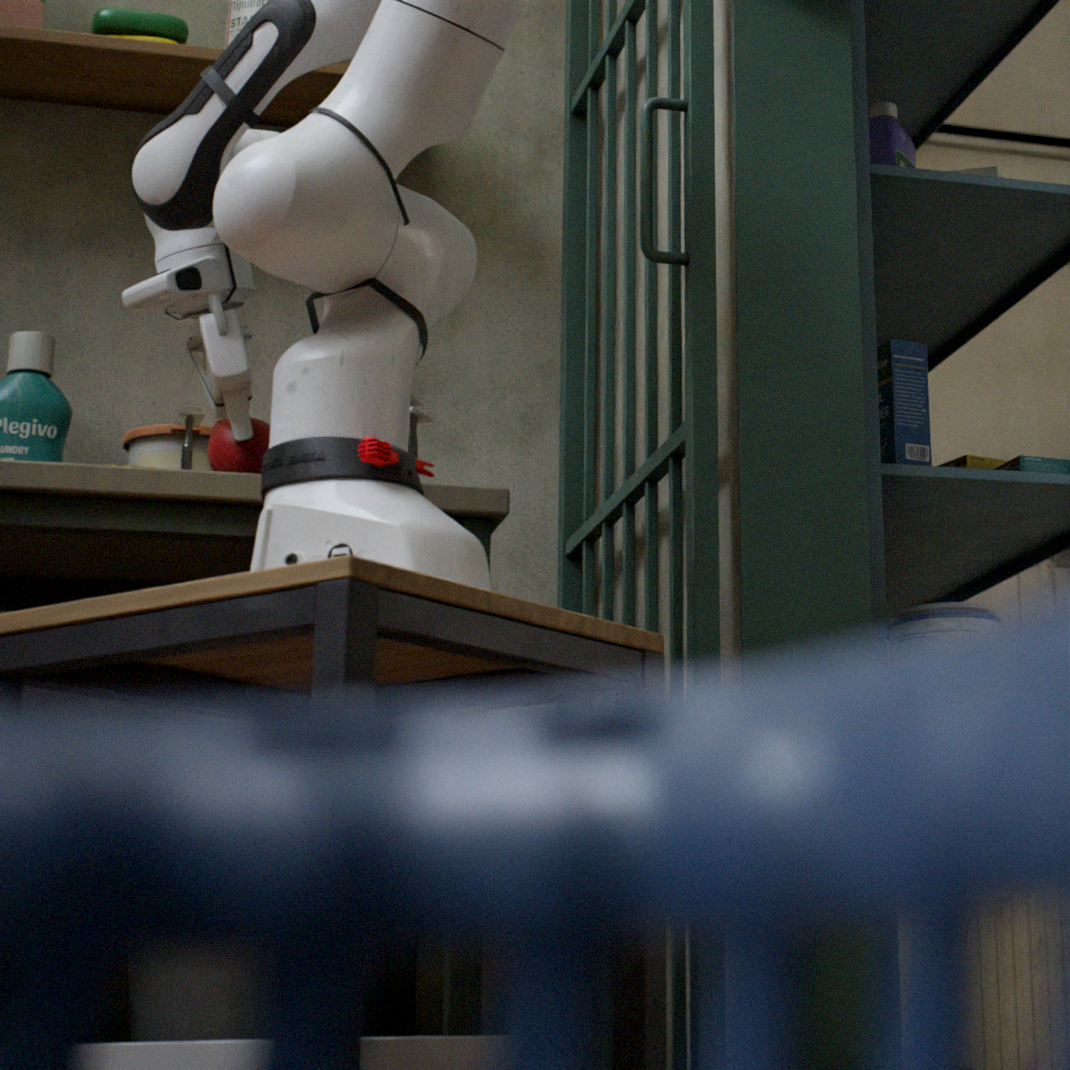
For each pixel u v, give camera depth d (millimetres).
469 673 1825
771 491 1988
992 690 180
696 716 214
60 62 2418
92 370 2440
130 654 1540
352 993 212
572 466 2511
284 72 1949
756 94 2118
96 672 1686
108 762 221
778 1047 189
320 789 222
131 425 2435
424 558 1620
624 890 209
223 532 1994
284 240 1703
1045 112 6030
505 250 2656
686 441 1997
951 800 180
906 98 2817
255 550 1658
